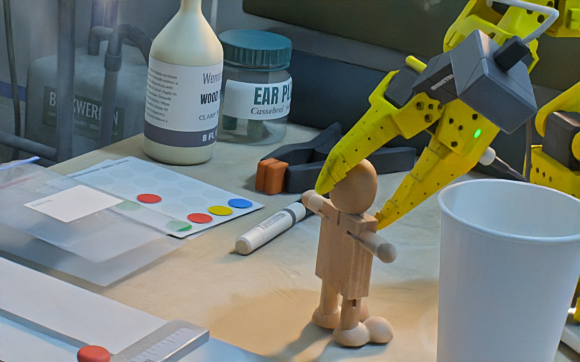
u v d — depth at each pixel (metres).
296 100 1.324
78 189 1.026
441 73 0.834
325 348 0.897
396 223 1.114
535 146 0.944
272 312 0.940
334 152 0.869
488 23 0.864
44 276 0.913
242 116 1.247
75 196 1.013
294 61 1.317
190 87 1.173
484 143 0.881
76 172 1.147
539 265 0.760
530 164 0.914
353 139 0.865
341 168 0.865
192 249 1.028
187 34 1.172
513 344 0.778
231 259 1.018
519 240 0.751
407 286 1.001
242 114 1.247
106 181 1.134
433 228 1.111
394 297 0.981
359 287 0.890
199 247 1.033
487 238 0.760
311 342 0.903
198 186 1.143
